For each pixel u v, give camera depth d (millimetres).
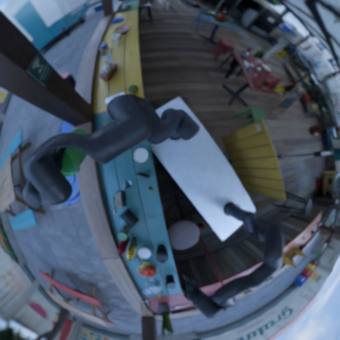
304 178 2215
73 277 1602
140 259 829
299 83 2023
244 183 1358
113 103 267
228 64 1865
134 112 279
